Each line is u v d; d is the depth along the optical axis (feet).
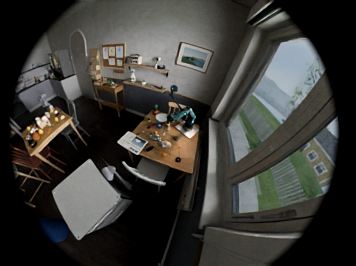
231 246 0.689
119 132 6.156
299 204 0.436
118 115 7.055
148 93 6.189
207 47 3.392
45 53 3.626
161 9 2.399
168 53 4.084
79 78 6.483
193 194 2.759
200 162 3.927
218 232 1.091
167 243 2.538
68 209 0.975
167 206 3.815
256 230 0.773
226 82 3.811
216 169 2.781
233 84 3.252
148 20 2.883
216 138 3.824
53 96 6.664
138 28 3.243
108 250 1.711
